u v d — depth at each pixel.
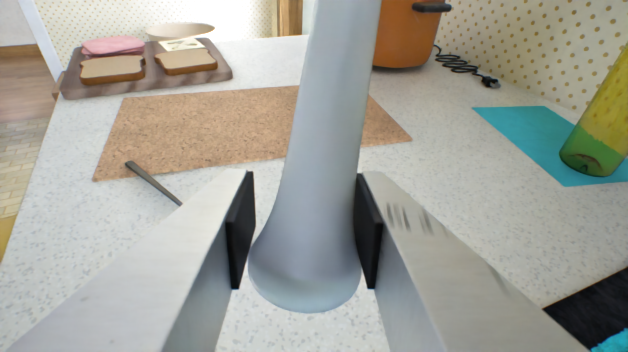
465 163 0.456
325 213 0.087
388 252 0.071
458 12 0.838
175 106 0.535
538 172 0.449
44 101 2.087
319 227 0.086
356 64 0.086
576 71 0.627
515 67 0.736
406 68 0.761
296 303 0.083
